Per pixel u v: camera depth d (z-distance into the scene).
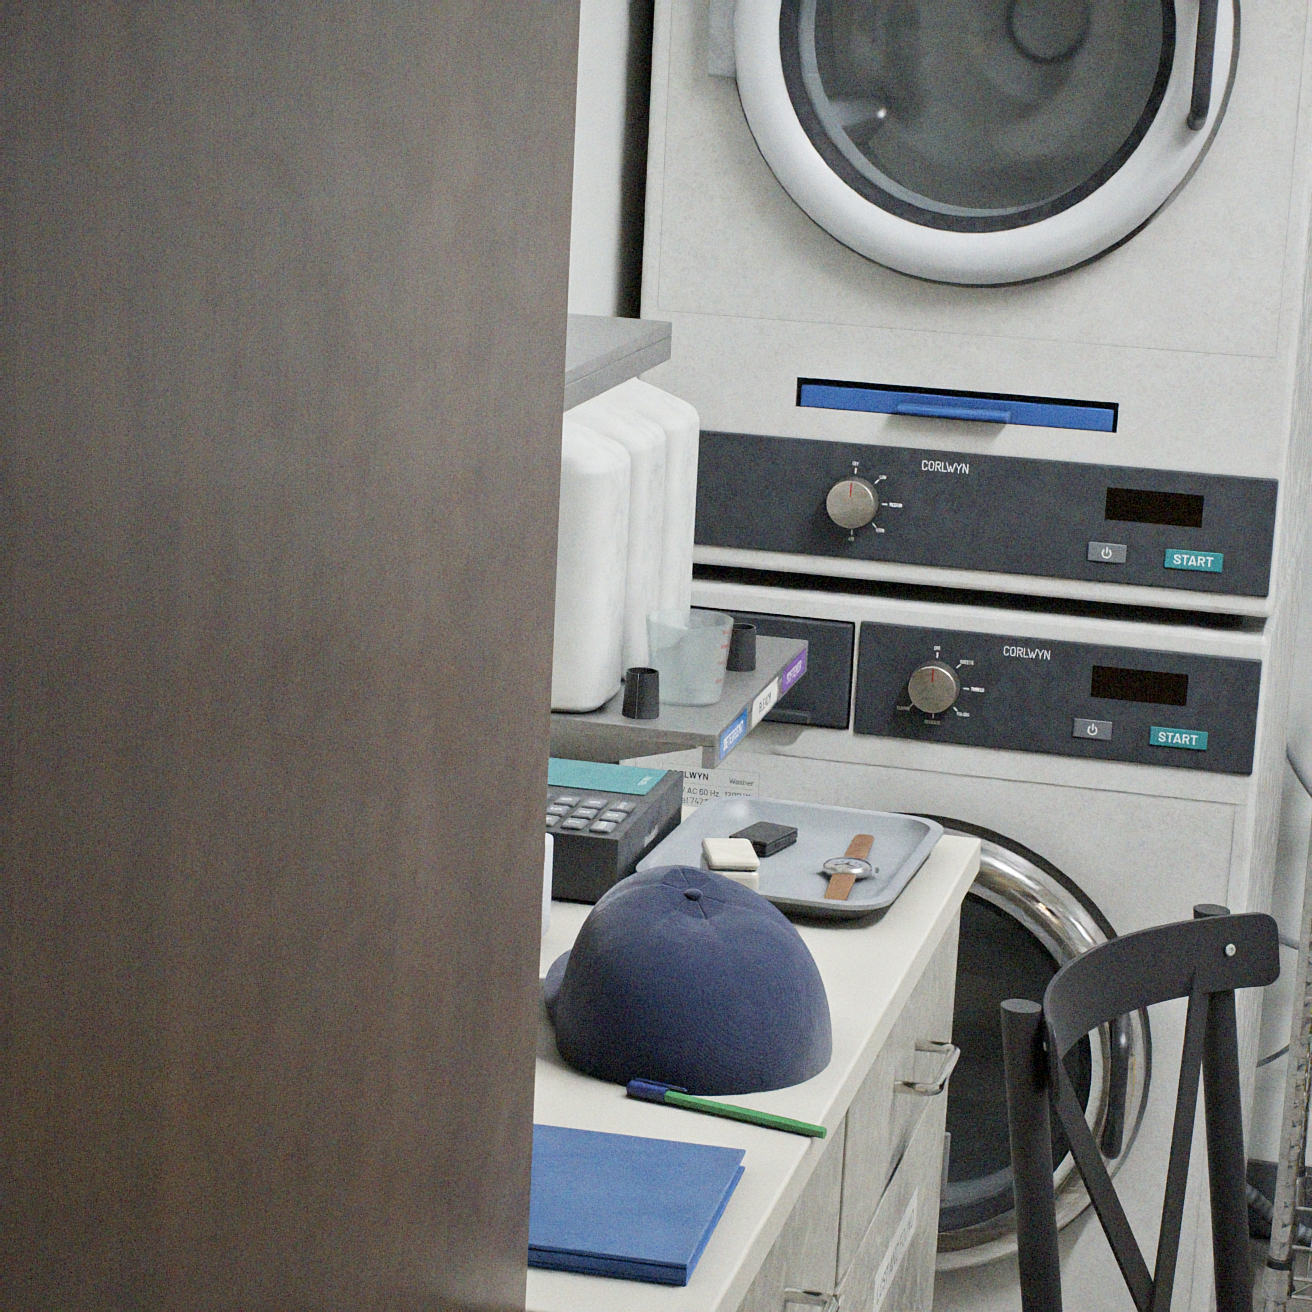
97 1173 1.132
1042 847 3.518
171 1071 1.191
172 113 1.102
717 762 2.880
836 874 2.639
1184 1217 3.564
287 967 1.303
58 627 1.054
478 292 1.462
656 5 3.434
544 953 2.438
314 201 1.245
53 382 1.031
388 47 1.310
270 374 1.218
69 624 1.062
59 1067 1.090
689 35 3.431
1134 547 3.423
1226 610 3.418
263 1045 1.285
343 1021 1.380
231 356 1.178
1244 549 3.396
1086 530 3.431
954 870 2.702
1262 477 3.380
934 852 2.751
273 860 1.275
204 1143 1.232
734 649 3.099
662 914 2.215
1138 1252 2.710
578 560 2.875
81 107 1.031
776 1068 2.177
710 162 3.453
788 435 3.492
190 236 1.129
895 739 3.532
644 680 2.897
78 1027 1.103
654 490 3.039
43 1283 1.096
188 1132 1.214
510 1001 1.636
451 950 1.525
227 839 1.223
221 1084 1.243
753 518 3.516
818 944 2.491
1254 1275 4.285
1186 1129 2.778
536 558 1.600
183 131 1.113
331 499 1.298
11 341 0.998
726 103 3.436
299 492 1.261
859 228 3.378
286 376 1.235
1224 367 3.367
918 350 3.440
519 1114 1.675
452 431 1.446
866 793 3.553
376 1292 1.464
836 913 2.537
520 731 1.603
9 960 1.043
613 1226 1.906
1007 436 3.435
